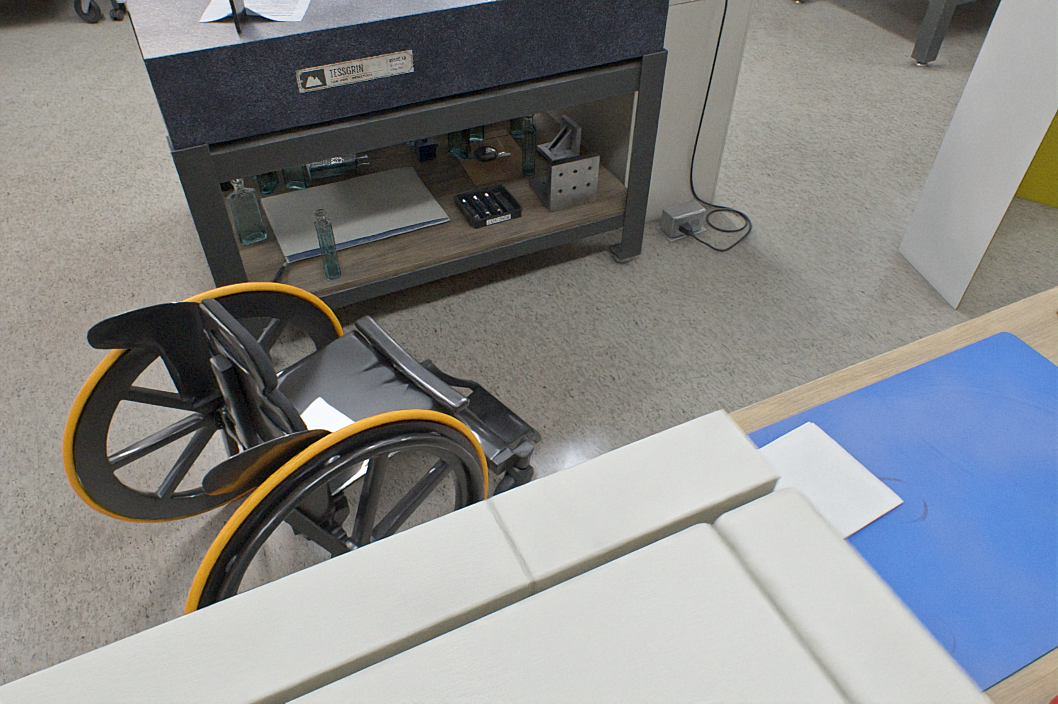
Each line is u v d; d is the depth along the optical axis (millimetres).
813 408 848
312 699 188
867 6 4120
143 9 1708
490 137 2637
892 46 3753
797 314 2342
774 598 210
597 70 2021
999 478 783
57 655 1573
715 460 243
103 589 1678
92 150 2992
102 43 3699
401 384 1585
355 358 1630
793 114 3250
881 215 2722
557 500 232
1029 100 1992
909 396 862
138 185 2818
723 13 2236
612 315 2331
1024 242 2615
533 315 2328
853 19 3991
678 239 2610
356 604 208
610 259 2528
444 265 2183
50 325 2278
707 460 243
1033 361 904
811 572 214
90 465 1473
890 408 849
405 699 188
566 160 2246
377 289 2133
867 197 2804
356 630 203
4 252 2527
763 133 3132
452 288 2416
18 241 2570
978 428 830
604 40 1953
